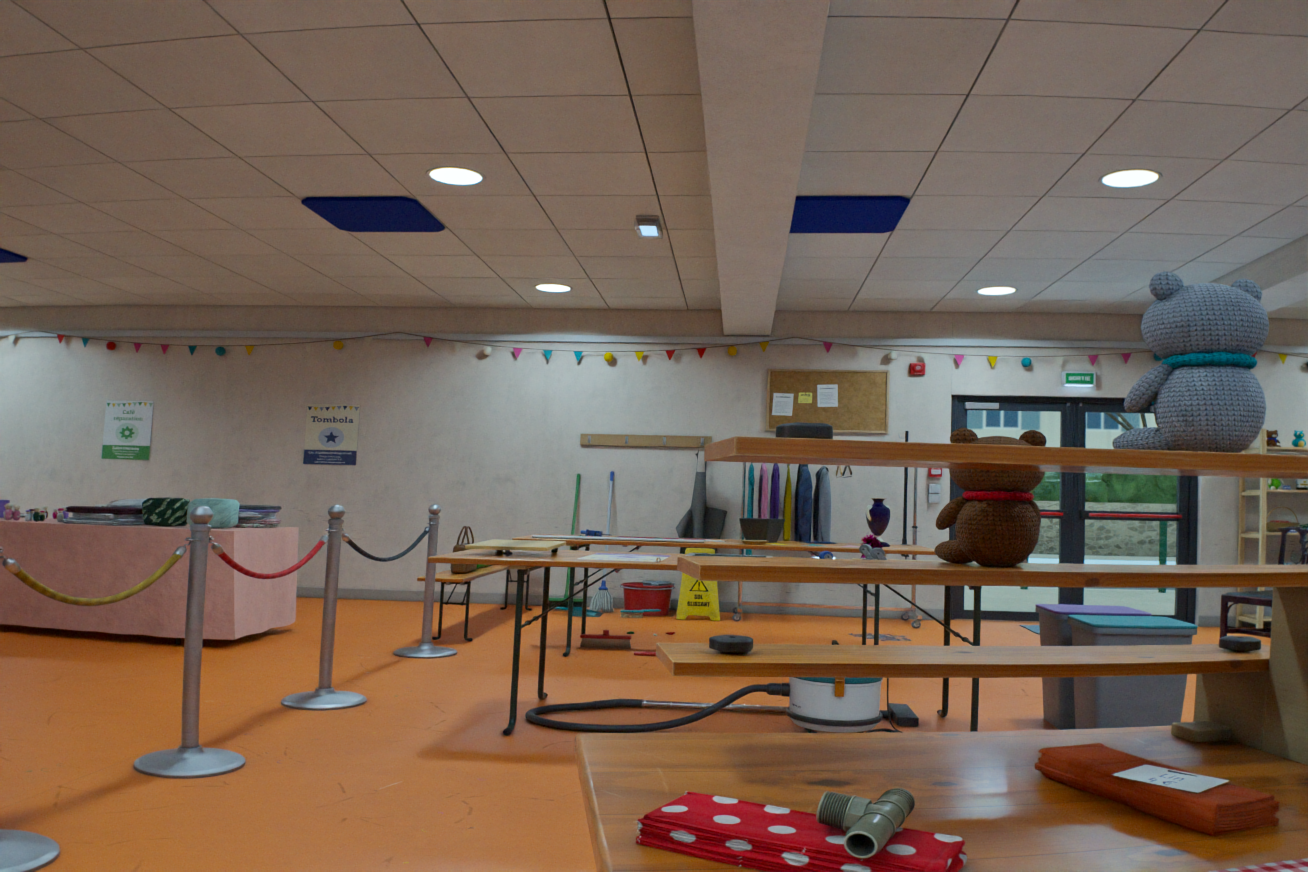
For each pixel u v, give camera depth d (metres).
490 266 6.401
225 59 3.341
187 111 3.829
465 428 7.725
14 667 4.217
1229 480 7.191
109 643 5.075
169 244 6.011
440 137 4.111
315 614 6.647
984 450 0.639
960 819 0.695
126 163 4.463
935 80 3.412
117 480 7.938
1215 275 6.049
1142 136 3.824
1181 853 0.606
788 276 6.456
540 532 7.601
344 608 7.036
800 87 3.043
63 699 3.655
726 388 7.574
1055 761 0.792
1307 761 0.816
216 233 5.737
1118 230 5.174
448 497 7.688
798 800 0.738
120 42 3.163
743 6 2.535
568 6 2.959
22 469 8.024
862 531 7.391
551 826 2.480
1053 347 7.388
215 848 2.190
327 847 2.254
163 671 4.377
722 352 7.601
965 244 5.566
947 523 0.818
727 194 4.131
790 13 2.564
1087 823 0.681
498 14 3.018
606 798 0.732
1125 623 3.327
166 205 5.163
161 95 3.655
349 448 7.787
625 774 0.798
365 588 7.682
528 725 3.588
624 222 5.302
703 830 0.619
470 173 4.558
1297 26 2.783
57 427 8.026
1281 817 0.671
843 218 5.047
